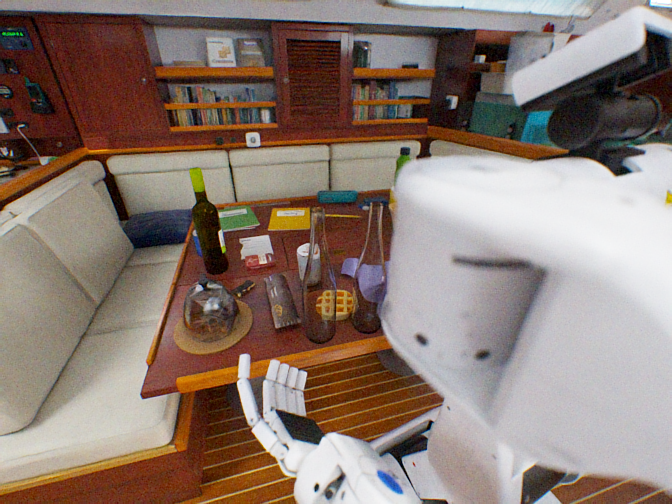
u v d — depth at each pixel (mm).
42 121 1668
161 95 1707
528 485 437
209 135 1830
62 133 1718
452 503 498
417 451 698
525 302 172
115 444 788
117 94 1616
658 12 2029
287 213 1332
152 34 1678
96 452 787
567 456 139
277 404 435
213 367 641
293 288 876
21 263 883
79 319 1036
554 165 268
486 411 174
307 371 1462
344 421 1251
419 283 185
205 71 1668
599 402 120
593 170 270
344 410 1293
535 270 160
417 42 2128
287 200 1476
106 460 826
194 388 614
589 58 247
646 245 104
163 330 731
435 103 2282
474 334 181
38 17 1394
